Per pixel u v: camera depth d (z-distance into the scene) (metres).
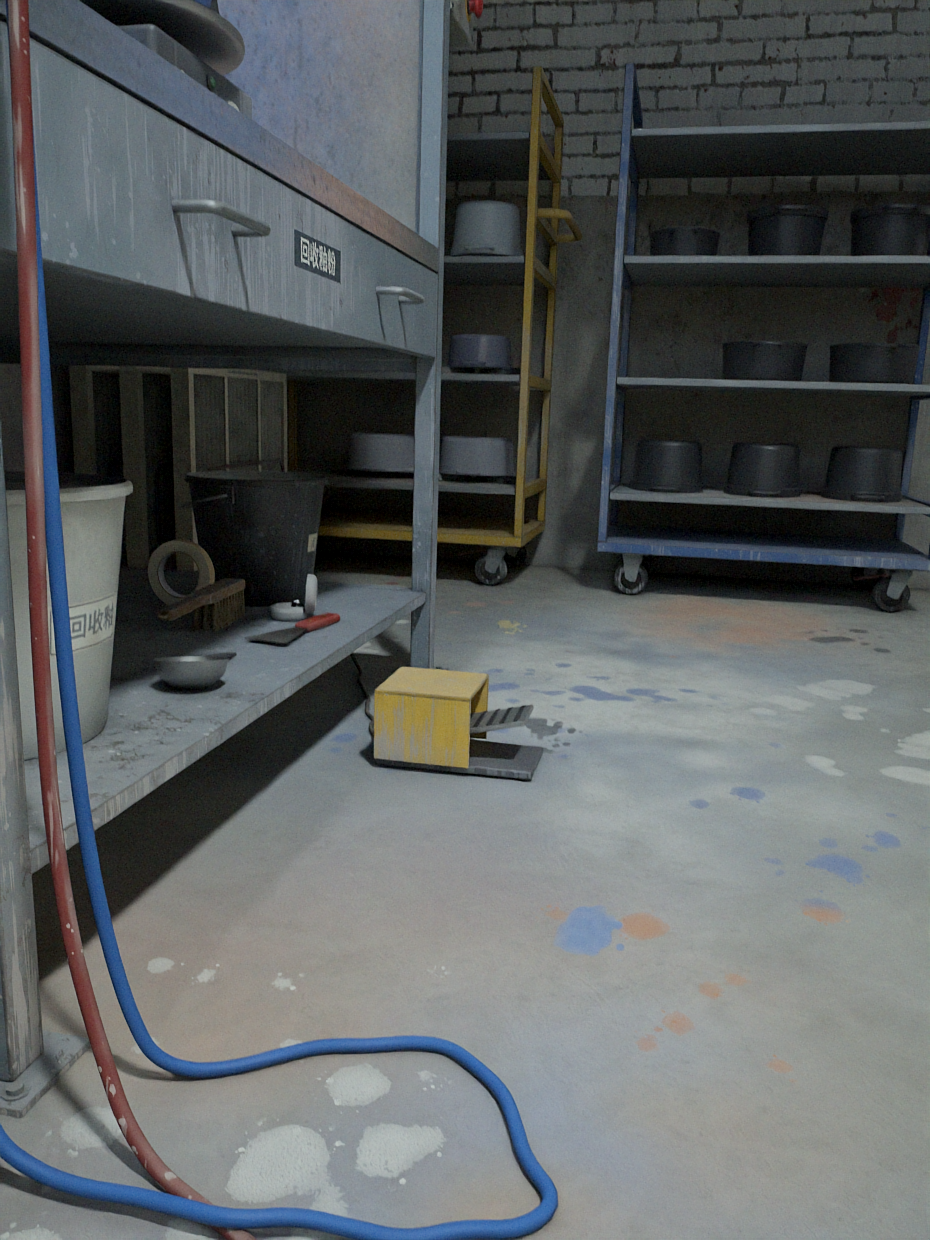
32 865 0.766
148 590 1.844
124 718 1.091
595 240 3.201
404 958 0.946
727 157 2.818
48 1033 0.807
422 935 0.989
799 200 3.051
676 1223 0.643
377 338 1.473
